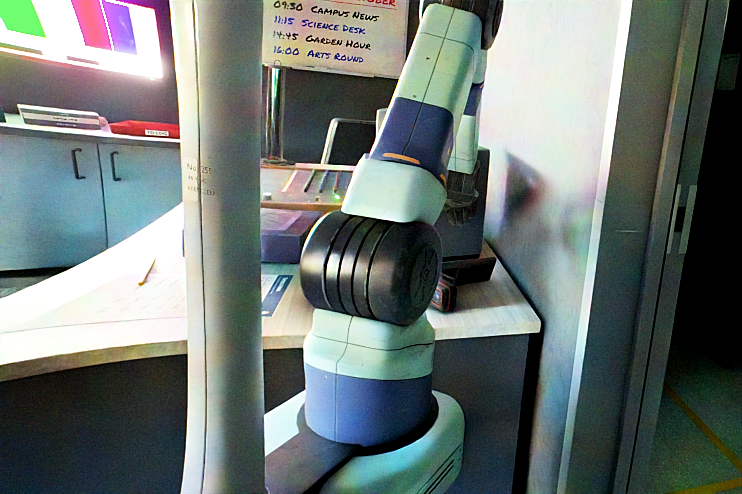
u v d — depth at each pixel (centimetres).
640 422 95.4
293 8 293.8
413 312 59.1
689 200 87.8
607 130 81.7
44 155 242.3
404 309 56.7
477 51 70.9
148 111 281.2
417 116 63.3
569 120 99.2
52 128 244.6
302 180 171.8
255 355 42.9
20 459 80.2
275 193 151.2
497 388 105.9
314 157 317.9
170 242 121.0
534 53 121.0
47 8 258.3
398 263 54.6
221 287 39.6
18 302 91.3
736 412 218.9
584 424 90.7
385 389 57.2
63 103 271.6
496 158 152.0
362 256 55.0
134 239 120.5
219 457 42.5
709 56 82.7
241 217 39.5
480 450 107.9
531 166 120.5
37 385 78.2
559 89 104.8
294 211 133.8
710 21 81.3
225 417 41.9
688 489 170.6
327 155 251.3
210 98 36.4
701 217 278.2
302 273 55.5
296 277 111.4
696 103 83.9
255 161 39.9
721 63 267.6
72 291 94.9
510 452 110.8
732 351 252.4
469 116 86.6
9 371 76.6
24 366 76.8
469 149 93.3
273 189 155.4
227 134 37.5
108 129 261.3
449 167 97.8
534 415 112.0
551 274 105.5
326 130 316.9
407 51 323.6
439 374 100.4
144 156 251.8
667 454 187.0
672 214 85.7
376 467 55.5
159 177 255.8
